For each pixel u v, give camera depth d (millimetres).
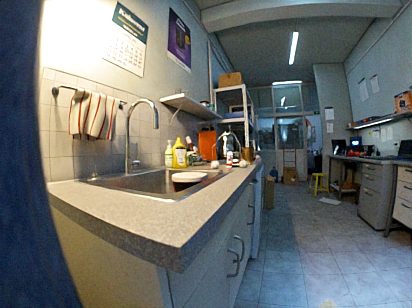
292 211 2250
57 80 450
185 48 1415
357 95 2390
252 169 808
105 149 684
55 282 53
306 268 998
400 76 1139
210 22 1771
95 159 633
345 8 1116
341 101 2814
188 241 174
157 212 260
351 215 1709
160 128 1083
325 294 687
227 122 2225
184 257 163
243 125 2383
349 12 1151
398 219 884
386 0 790
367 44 1645
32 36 54
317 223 1725
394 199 990
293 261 1125
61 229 315
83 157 578
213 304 365
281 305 705
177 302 205
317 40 2181
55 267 57
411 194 765
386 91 1496
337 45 2167
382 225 1132
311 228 1634
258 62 3277
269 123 12025
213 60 2212
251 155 1053
